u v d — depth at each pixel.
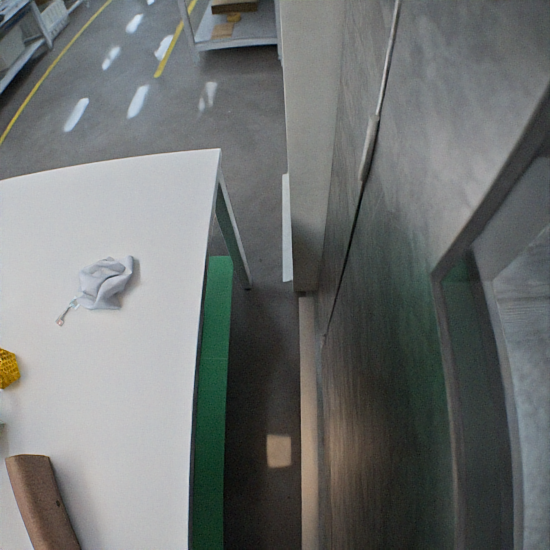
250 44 2.149
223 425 1.018
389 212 0.333
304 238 1.078
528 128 0.111
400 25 0.235
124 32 2.779
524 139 0.115
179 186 0.758
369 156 0.386
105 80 2.345
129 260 0.656
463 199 0.176
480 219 0.160
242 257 1.216
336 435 0.804
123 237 0.707
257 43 2.143
